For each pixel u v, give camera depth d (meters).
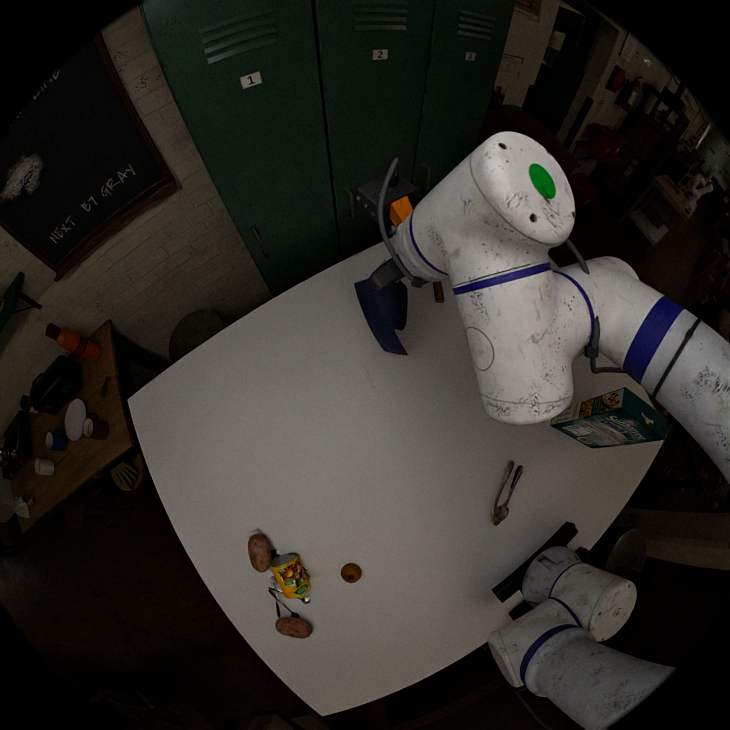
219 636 1.164
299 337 0.817
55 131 0.253
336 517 0.670
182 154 0.659
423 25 0.310
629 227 2.225
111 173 0.528
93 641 0.933
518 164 0.141
